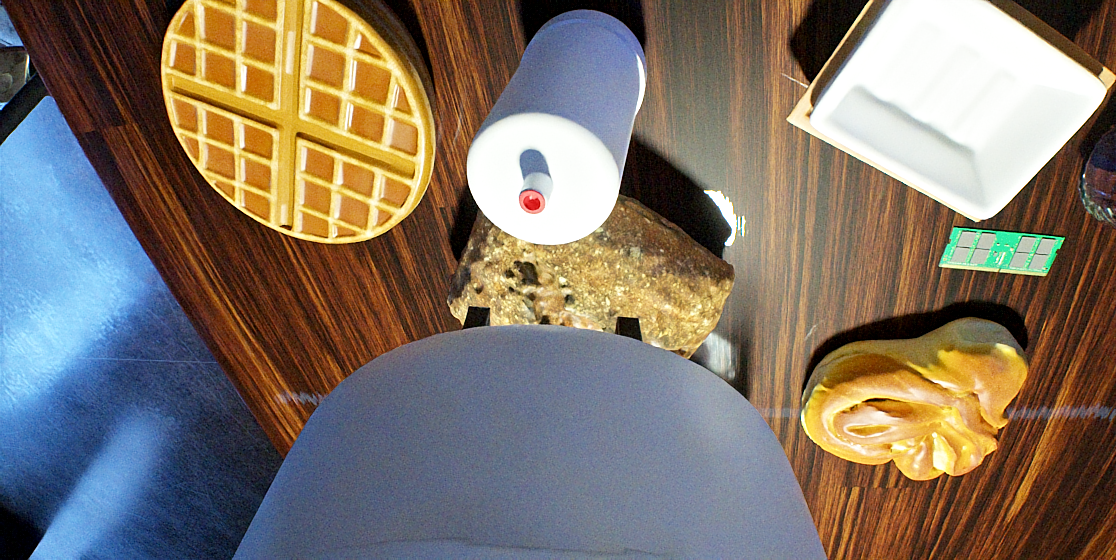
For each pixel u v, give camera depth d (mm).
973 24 267
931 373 395
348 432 74
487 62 363
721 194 387
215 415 2414
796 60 329
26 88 642
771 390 483
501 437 67
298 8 326
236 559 65
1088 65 263
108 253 1938
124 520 3387
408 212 395
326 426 78
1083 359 408
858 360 422
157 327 2130
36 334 2346
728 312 444
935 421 413
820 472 533
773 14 316
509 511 58
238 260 508
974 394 393
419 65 359
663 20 330
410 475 63
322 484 67
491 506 58
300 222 418
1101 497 490
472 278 389
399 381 79
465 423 69
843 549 600
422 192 390
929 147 312
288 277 509
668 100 356
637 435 69
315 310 527
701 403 79
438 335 91
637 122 368
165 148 449
